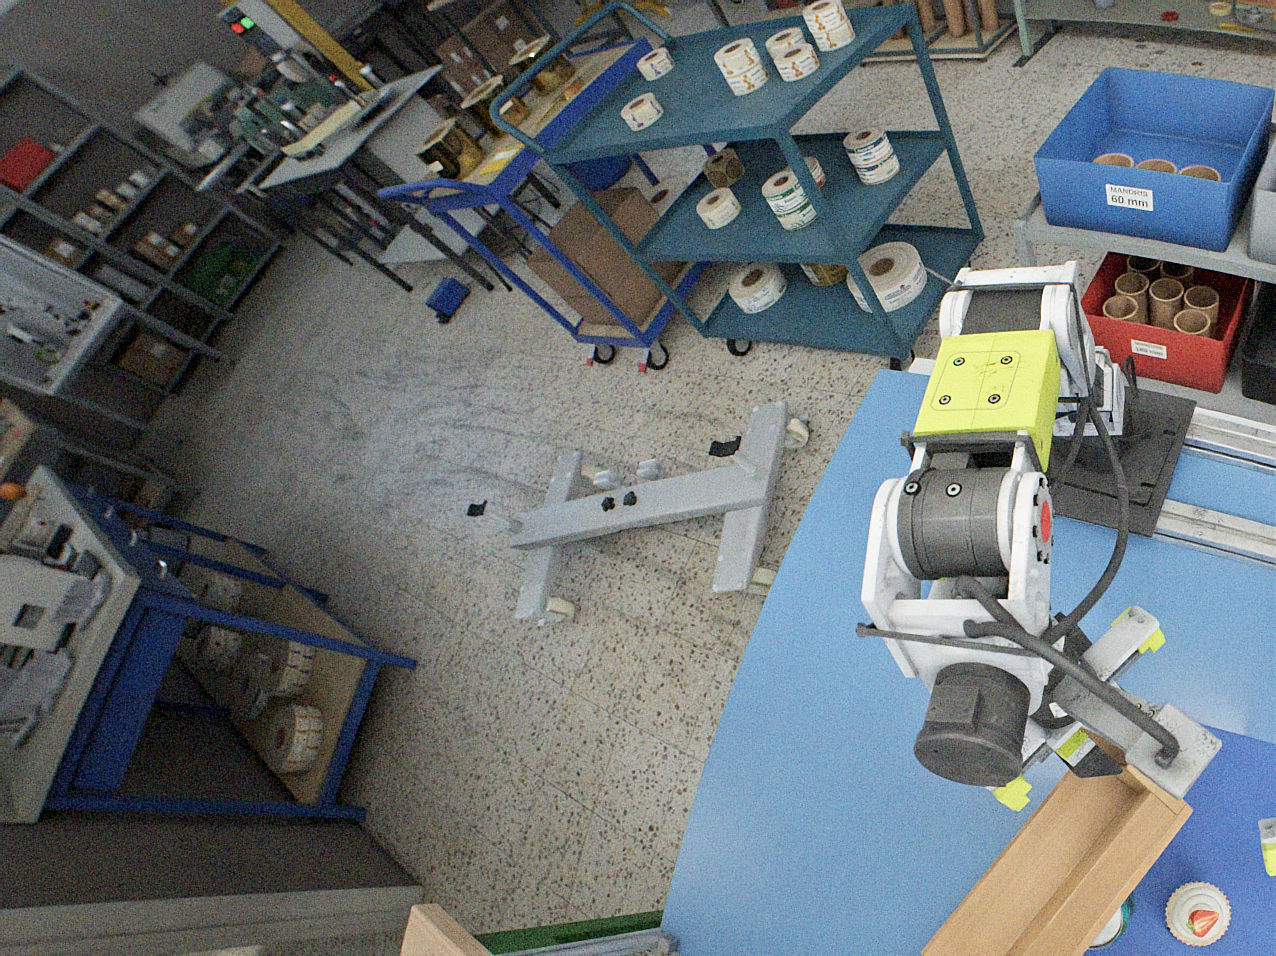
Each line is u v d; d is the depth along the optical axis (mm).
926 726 284
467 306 1990
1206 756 298
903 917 636
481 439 1737
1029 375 298
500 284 2009
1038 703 334
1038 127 2044
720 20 2010
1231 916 634
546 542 1395
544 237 1129
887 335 1455
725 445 1254
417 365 1905
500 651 1496
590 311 1555
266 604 1368
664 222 1299
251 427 1925
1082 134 1027
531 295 1403
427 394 1840
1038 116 2069
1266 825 444
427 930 464
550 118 1016
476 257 2107
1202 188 895
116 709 648
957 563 274
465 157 946
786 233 1250
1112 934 528
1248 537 709
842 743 685
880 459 781
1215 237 993
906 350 1542
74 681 551
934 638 267
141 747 864
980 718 287
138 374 1869
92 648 579
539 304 1447
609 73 1062
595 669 1478
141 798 700
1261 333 1545
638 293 1551
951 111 2108
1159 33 2281
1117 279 1382
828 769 677
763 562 1552
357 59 2499
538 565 1407
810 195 998
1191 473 768
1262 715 692
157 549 949
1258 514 753
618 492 1403
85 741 583
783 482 1616
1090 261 1811
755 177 1334
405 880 1255
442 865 1310
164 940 596
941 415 290
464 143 928
